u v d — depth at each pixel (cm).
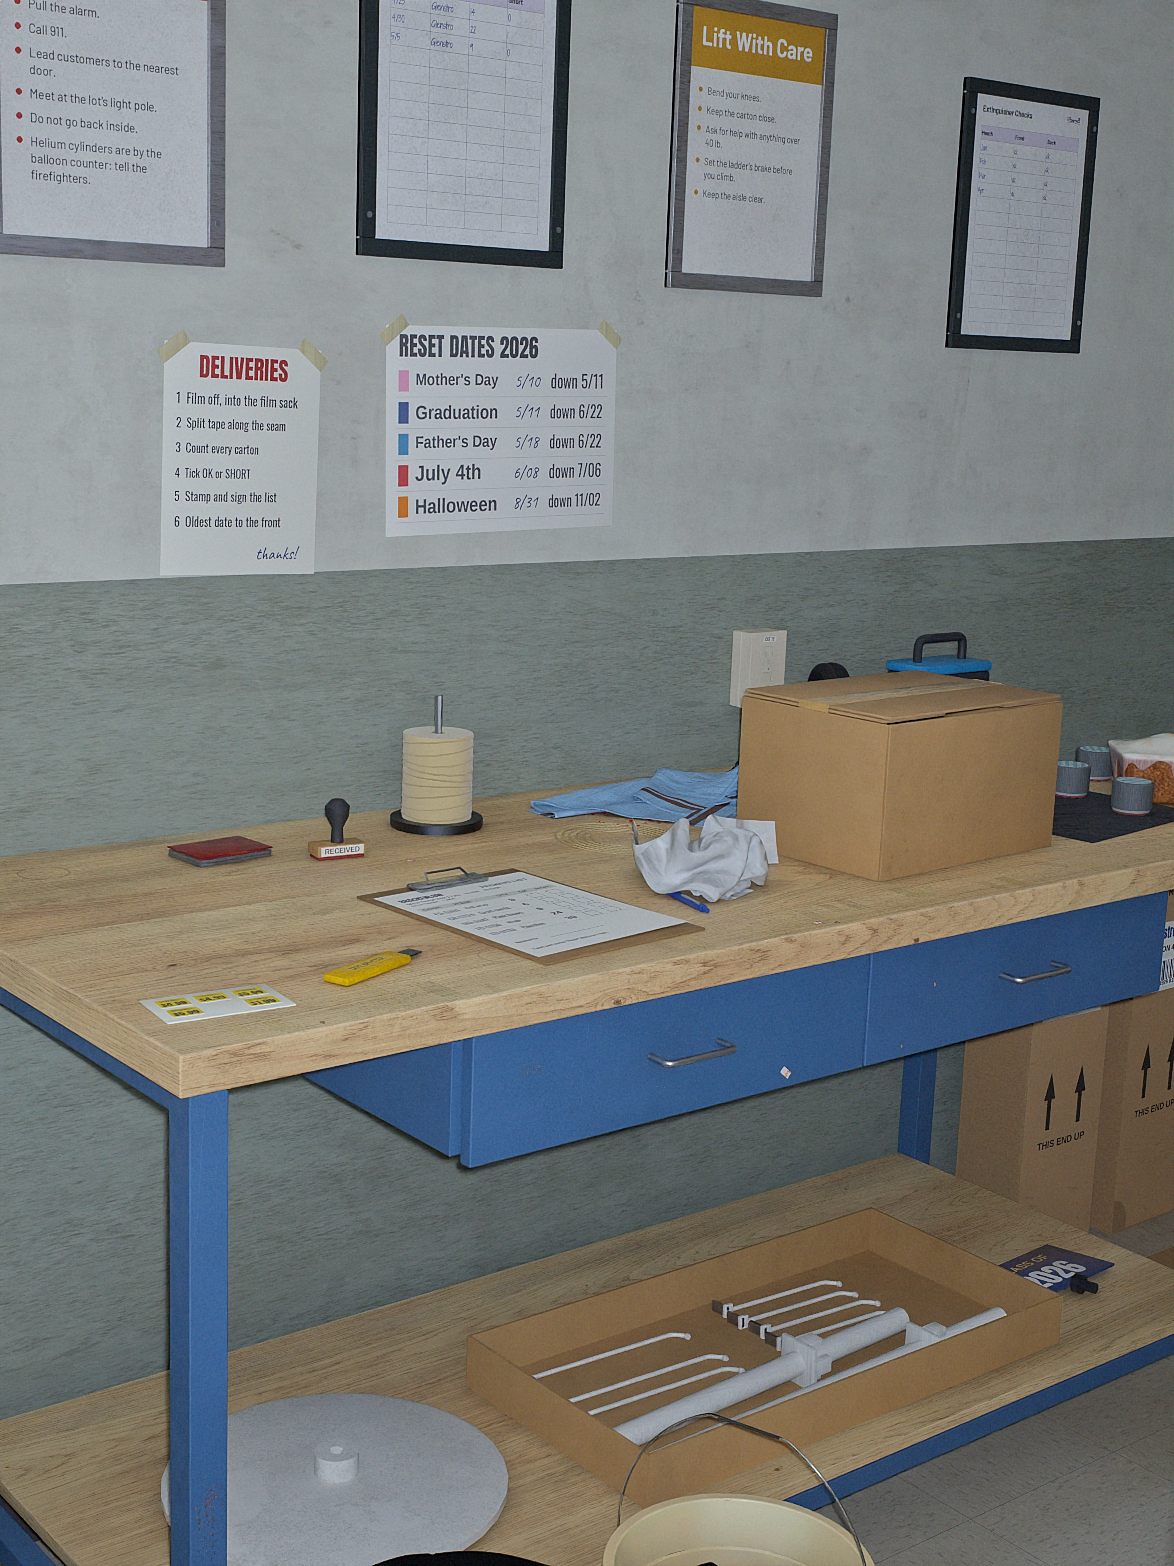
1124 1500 284.8
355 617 271.2
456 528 278.5
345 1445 242.7
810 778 255.7
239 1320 279.6
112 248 240.1
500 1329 269.8
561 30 273.2
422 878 242.9
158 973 202.8
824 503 320.5
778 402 310.8
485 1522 233.9
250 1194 277.1
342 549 268.1
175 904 227.8
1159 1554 272.1
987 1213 329.4
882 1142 356.2
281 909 227.4
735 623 313.3
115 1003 193.2
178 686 257.0
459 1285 297.1
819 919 231.5
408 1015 194.3
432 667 280.2
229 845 250.3
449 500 276.9
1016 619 353.6
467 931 220.2
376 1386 267.4
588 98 279.5
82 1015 194.7
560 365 284.4
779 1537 231.9
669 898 238.1
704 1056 220.2
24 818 247.4
